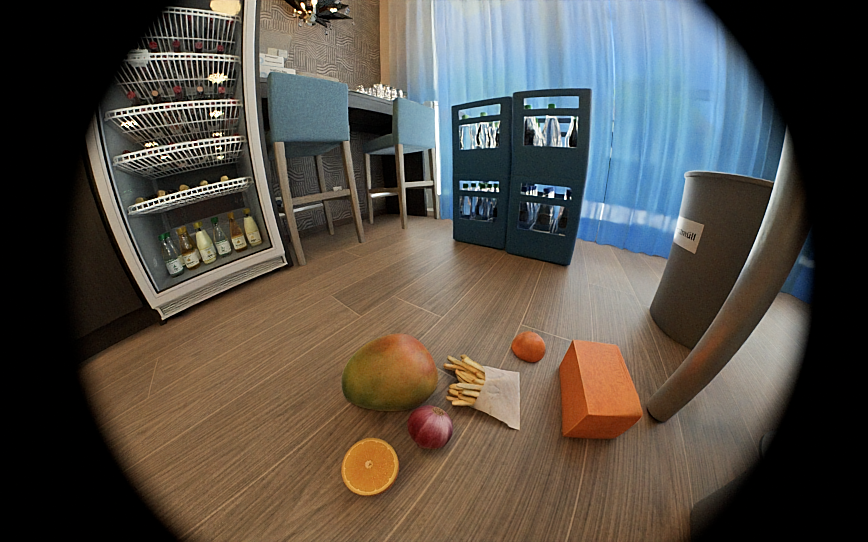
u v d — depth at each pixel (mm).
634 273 658
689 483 88
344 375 254
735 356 209
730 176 158
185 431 158
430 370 258
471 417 267
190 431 162
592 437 198
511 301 551
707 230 231
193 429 168
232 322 450
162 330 358
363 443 204
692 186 258
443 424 217
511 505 148
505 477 181
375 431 246
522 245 814
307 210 1136
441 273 726
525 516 133
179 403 195
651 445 158
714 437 116
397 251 952
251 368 320
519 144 656
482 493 166
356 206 1011
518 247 828
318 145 814
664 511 79
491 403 265
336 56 1040
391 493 167
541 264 770
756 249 80
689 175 262
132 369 202
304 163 1198
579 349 275
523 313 498
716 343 120
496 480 179
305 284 673
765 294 70
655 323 388
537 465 187
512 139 673
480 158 800
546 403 272
